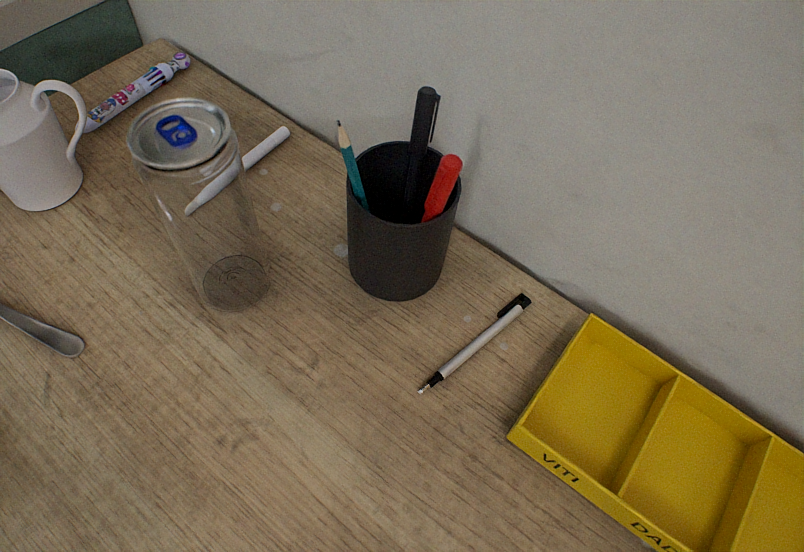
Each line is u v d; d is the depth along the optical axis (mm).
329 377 368
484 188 420
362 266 381
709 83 257
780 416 371
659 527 300
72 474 317
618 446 352
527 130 354
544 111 334
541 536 320
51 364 355
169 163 259
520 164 378
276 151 486
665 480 340
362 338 387
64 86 366
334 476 331
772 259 296
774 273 301
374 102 437
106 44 606
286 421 348
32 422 332
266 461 333
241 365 368
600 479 338
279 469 331
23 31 519
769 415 377
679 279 352
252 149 471
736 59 241
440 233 346
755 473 325
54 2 528
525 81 329
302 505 320
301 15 423
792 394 350
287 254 423
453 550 312
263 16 456
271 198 454
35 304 380
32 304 380
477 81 353
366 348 383
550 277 440
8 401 338
